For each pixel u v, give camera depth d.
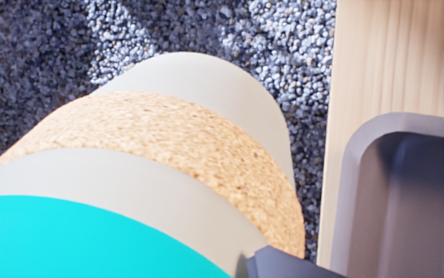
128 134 0.145
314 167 1.347
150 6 1.429
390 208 0.388
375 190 0.368
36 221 0.115
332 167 0.404
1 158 0.154
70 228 0.114
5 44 1.609
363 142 0.337
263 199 0.151
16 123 1.640
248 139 0.163
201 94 0.175
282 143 0.189
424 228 0.384
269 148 0.175
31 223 0.115
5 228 0.114
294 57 1.311
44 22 1.554
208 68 0.193
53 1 1.537
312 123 1.334
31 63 1.583
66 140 0.146
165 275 0.113
